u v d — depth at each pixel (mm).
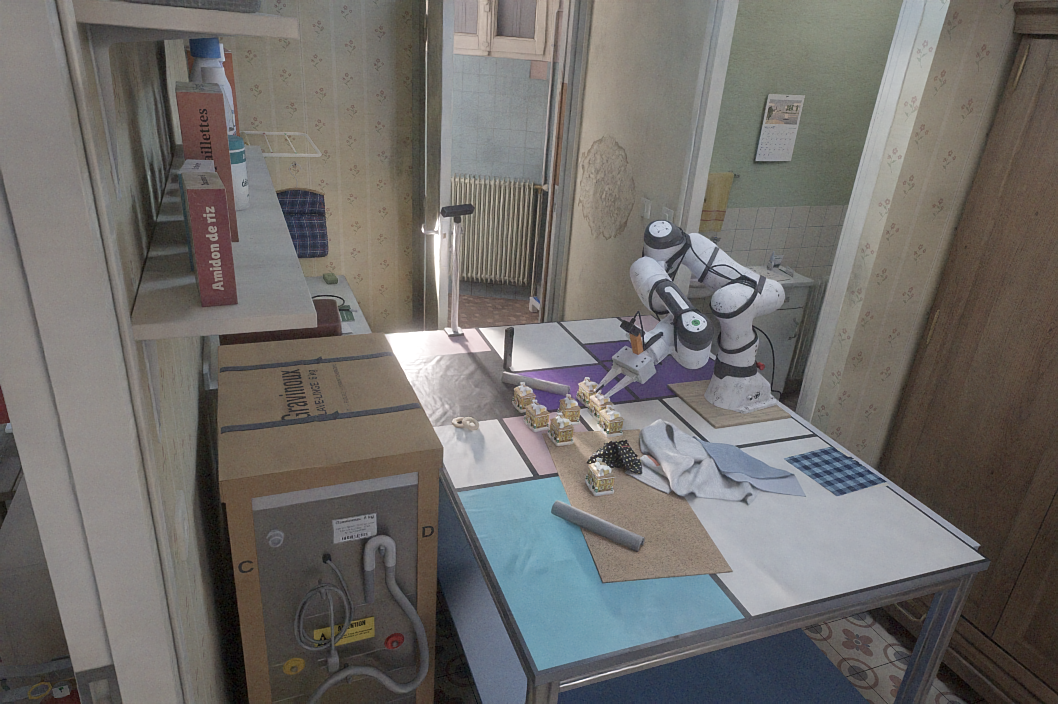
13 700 1047
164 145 1495
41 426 716
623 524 1632
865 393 2259
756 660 2024
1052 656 1941
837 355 2190
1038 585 1949
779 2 3119
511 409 2099
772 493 1796
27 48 583
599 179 3494
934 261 2127
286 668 1551
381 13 3094
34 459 726
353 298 2612
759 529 1658
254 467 1350
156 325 793
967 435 2094
